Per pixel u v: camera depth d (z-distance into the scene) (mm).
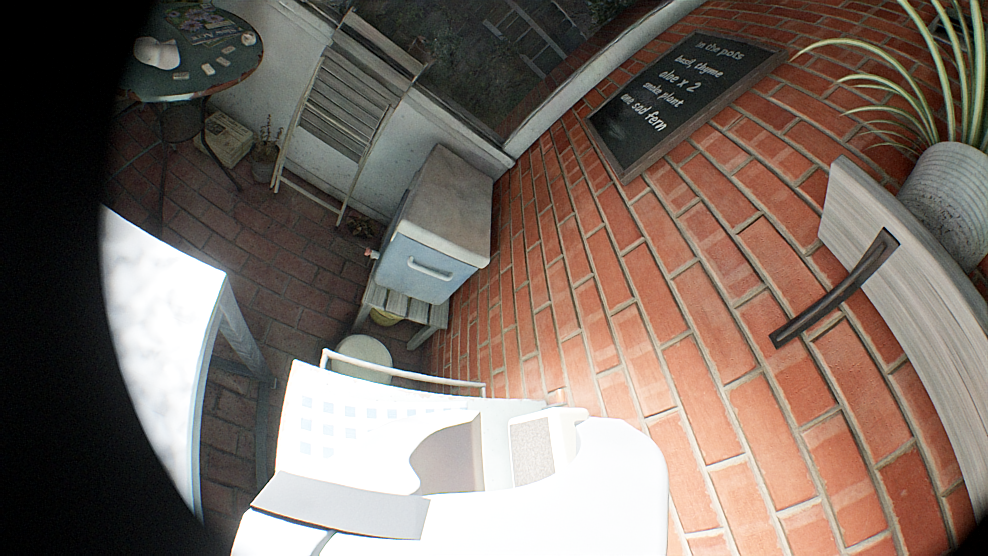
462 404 320
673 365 355
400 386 788
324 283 749
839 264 258
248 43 241
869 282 196
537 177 959
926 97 193
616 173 621
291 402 128
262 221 573
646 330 416
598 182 694
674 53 740
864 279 201
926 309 102
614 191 636
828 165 318
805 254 302
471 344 733
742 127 469
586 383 431
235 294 367
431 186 711
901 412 116
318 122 658
